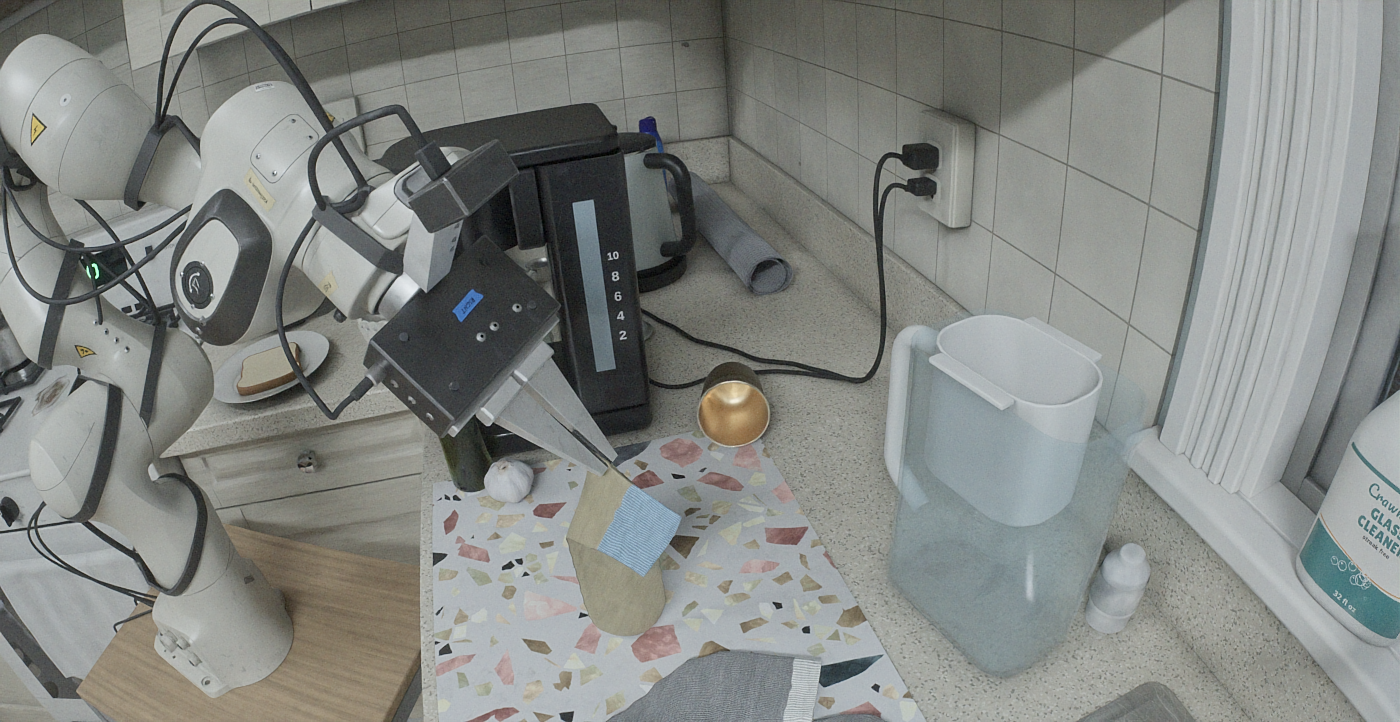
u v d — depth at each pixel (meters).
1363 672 0.298
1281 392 0.418
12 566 0.806
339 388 0.978
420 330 0.437
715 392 0.875
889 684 0.535
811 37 1.081
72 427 0.497
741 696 0.531
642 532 0.496
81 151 0.412
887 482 0.748
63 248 0.412
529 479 0.746
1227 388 0.462
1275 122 0.360
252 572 0.746
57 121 0.389
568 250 0.726
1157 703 0.467
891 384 0.620
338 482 1.075
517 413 0.464
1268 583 0.396
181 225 0.444
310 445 1.038
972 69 0.714
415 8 1.277
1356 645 0.317
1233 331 0.442
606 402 0.818
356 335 1.115
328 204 0.403
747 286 1.116
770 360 0.956
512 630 0.608
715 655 0.567
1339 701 0.331
